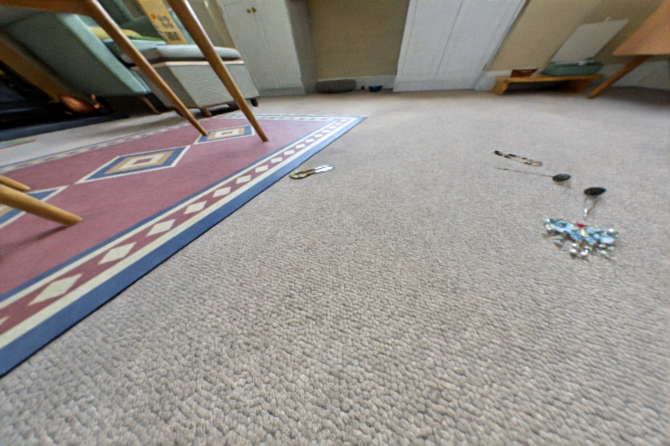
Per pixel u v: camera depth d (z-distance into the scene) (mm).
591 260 184
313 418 113
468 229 229
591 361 125
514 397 114
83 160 541
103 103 1311
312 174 378
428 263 194
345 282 183
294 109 1049
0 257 239
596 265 180
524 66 1008
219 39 1390
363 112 852
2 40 951
